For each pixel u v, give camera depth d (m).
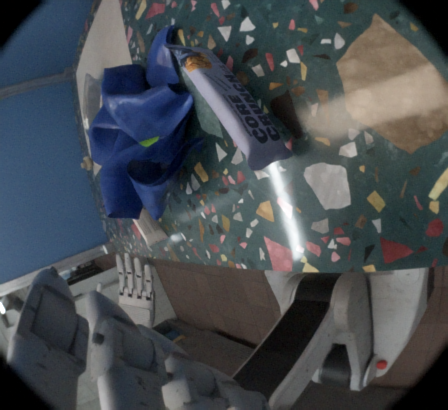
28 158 0.729
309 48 0.162
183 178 0.352
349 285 0.464
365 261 0.182
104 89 0.285
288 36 0.170
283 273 0.739
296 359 0.380
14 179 0.682
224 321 1.905
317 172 0.198
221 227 0.320
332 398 0.914
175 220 0.408
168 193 0.306
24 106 0.713
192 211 0.360
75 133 0.873
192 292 2.165
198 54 0.205
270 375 0.369
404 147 0.134
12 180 0.675
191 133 0.309
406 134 0.129
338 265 0.205
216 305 1.910
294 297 0.560
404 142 0.132
